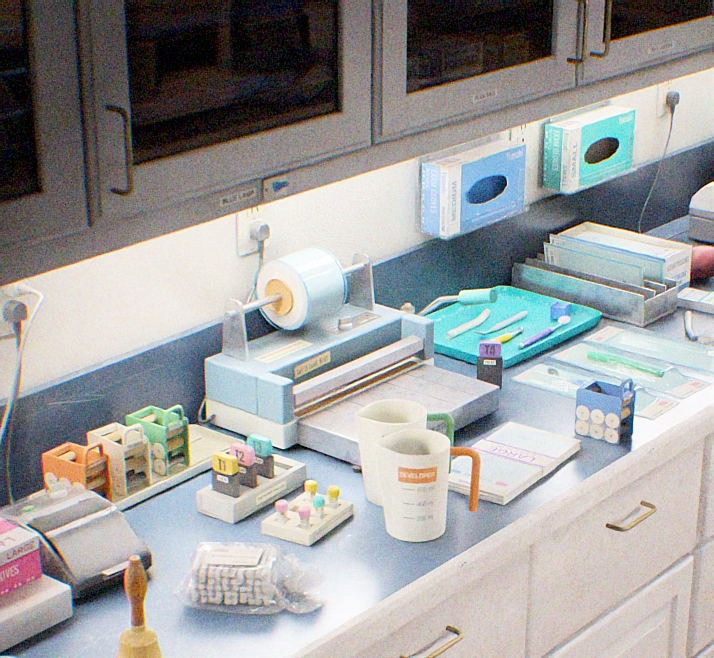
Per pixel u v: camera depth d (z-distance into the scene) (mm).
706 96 3929
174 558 2393
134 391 2672
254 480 2529
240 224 2782
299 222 2907
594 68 2935
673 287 3361
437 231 3154
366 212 3045
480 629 2540
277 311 2809
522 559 2584
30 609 2176
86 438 2615
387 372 2899
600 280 3358
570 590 2733
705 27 3205
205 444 2728
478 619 2527
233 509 2482
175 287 2709
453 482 2612
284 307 2797
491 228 3341
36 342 2506
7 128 2103
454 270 3279
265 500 2543
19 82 2062
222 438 2733
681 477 2946
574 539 2698
